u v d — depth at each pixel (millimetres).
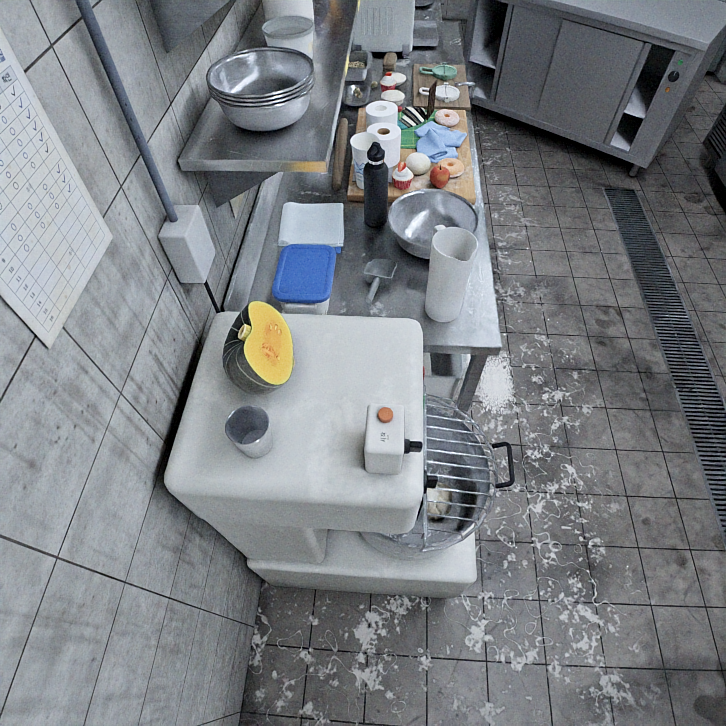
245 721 1437
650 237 2640
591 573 1657
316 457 786
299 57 887
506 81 3032
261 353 783
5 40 458
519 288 2430
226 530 1024
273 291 1173
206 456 791
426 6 2639
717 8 2454
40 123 518
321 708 1454
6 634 502
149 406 818
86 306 630
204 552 1105
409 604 1619
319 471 773
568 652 1521
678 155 3088
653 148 2703
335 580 1385
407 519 816
